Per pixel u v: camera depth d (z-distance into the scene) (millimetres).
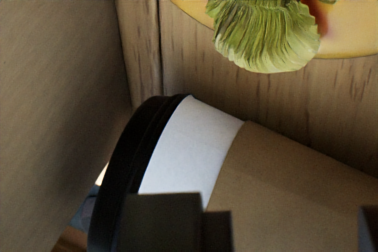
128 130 264
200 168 253
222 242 54
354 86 254
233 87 284
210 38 273
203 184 251
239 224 245
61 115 270
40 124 259
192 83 294
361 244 58
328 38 162
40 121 259
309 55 162
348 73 251
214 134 261
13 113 243
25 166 258
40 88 253
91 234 262
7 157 247
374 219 55
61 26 254
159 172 253
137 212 56
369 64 244
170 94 305
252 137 262
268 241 243
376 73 245
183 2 178
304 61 164
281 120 283
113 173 257
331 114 268
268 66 165
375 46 162
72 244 2404
